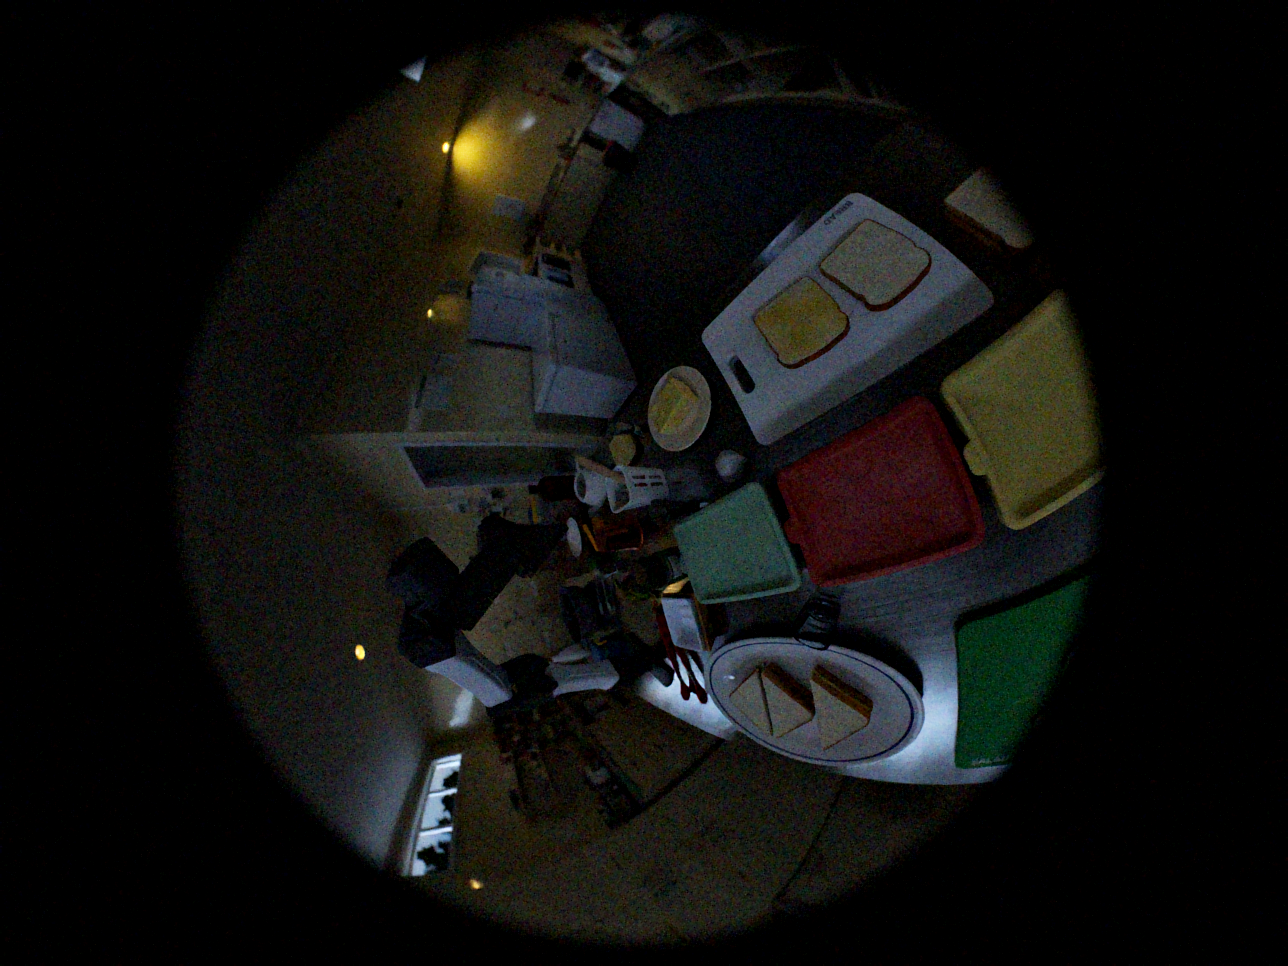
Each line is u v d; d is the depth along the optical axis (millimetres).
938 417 101
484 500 2862
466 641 244
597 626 835
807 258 197
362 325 1240
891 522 144
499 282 1621
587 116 1228
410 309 1632
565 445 2295
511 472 3438
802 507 220
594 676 415
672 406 400
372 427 1153
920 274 92
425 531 2753
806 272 205
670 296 1595
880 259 121
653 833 457
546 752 1605
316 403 865
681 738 1186
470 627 203
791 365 245
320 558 934
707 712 386
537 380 1819
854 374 191
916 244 84
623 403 2238
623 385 1918
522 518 3747
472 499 2793
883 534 150
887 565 141
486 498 2690
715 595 318
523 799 840
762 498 254
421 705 1643
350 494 1512
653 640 550
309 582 746
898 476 139
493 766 1281
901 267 106
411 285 1722
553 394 1764
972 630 74
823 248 175
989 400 63
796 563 222
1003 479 58
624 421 499
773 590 239
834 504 191
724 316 328
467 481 2400
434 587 173
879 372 167
